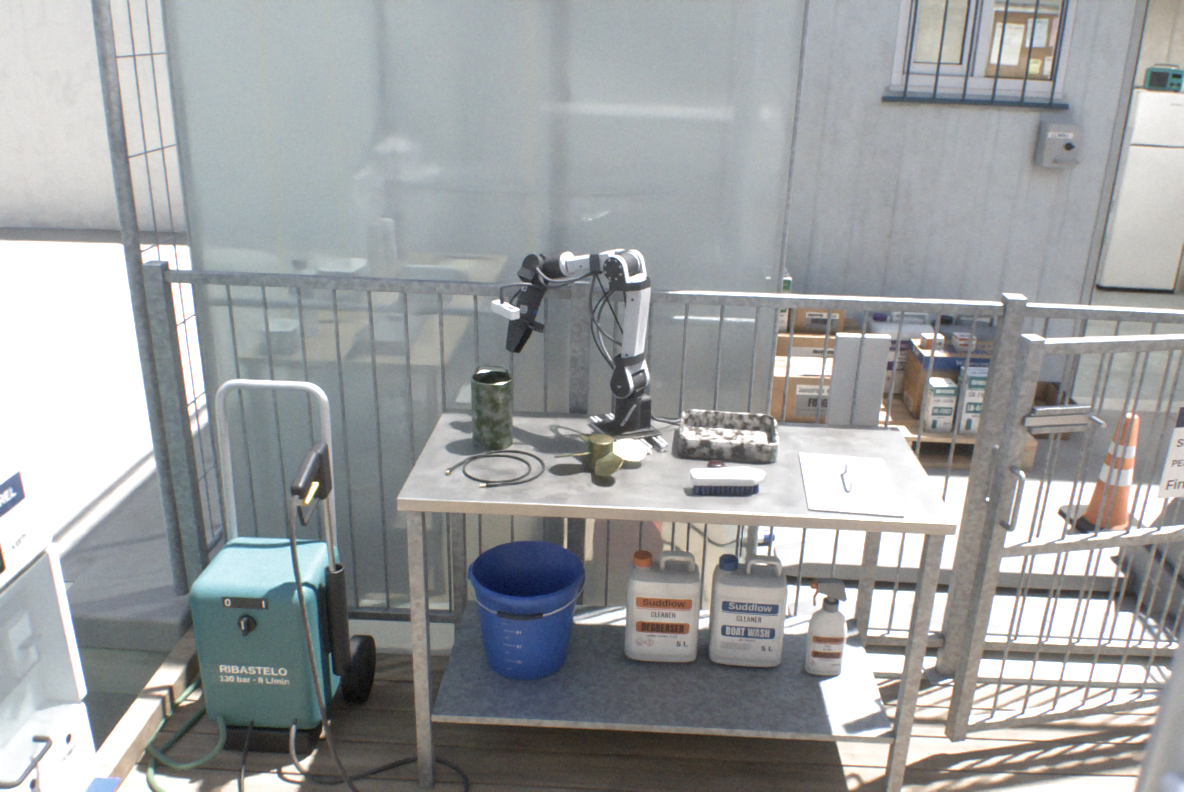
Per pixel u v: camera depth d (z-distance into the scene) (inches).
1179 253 285.98
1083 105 179.62
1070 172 184.00
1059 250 189.62
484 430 92.53
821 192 186.89
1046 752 103.13
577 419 101.25
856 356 102.77
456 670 98.94
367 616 114.72
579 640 104.27
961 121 181.56
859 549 135.37
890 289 193.31
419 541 85.61
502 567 102.47
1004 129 181.79
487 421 92.13
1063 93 179.04
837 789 97.35
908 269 192.01
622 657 101.74
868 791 97.22
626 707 94.42
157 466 110.99
